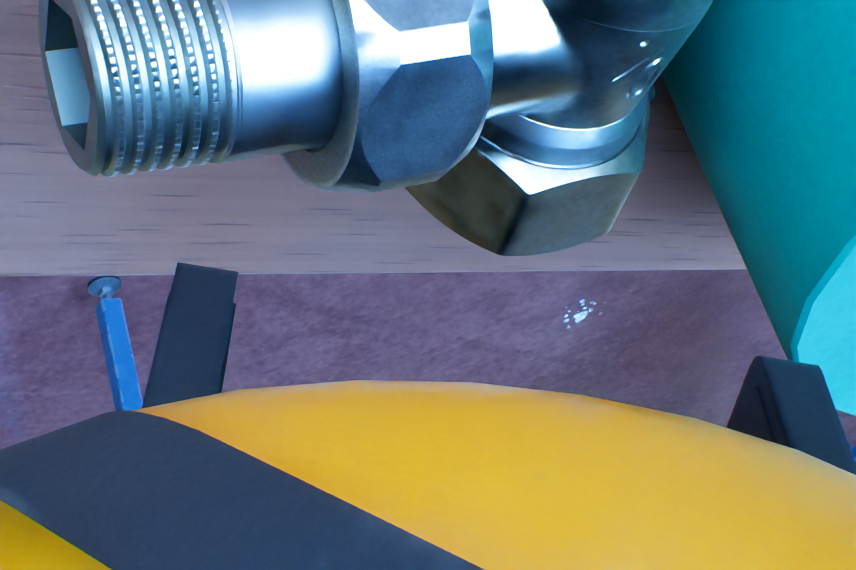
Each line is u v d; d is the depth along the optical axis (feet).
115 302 7.239
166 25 0.484
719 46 0.618
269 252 0.756
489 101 0.523
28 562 0.220
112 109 0.482
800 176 0.575
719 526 0.223
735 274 8.992
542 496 0.221
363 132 0.506
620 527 0.218
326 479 0.223
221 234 0.732
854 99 0.548
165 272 0.748
